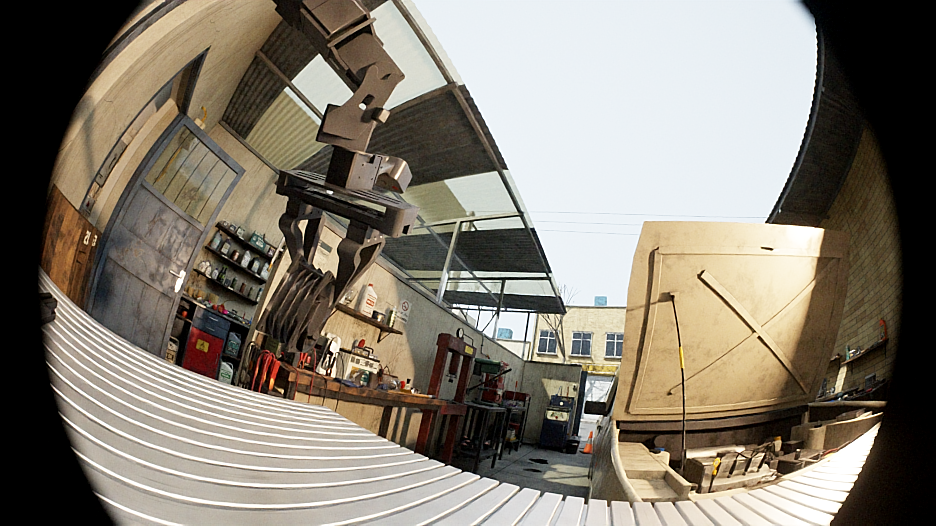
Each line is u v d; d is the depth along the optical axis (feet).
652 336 3.342
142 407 0.354
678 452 3.183
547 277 14.211
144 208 2.589
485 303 22.027
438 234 13.261
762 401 2.385
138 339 2.505
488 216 10.310
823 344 1.522
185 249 3.882
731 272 2.566
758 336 2.446
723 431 2.868
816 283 1.606
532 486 7.270
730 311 2.673
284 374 2.963
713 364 2.908
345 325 5.861
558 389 16.832
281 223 0.686
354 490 0.784
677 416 3.306
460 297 22.126
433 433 5.850
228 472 0.461
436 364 7.445
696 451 2.718
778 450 1.751
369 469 1.061
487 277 15.902
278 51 4.447
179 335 6.059
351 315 5.941
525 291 17.599
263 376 2.768
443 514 0.788
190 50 1.250
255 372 2.916
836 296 1.271
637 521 0.703
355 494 0.753
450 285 19.955
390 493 0.885
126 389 0.329
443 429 8.962
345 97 6.366
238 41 2.582
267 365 3.089
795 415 1.898
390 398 4.605
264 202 9.851
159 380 0.645
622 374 3.658
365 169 0.727
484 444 9.298
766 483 0.710
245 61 4.077
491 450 9.209
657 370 3.394
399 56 4.990
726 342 2.774
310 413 1.691
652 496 1.315
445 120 6.820
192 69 1.907
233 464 0.526
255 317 4.073
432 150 8.089
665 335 3.248
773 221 5.411
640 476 1.818
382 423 6.681
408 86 5.889
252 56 4.217
